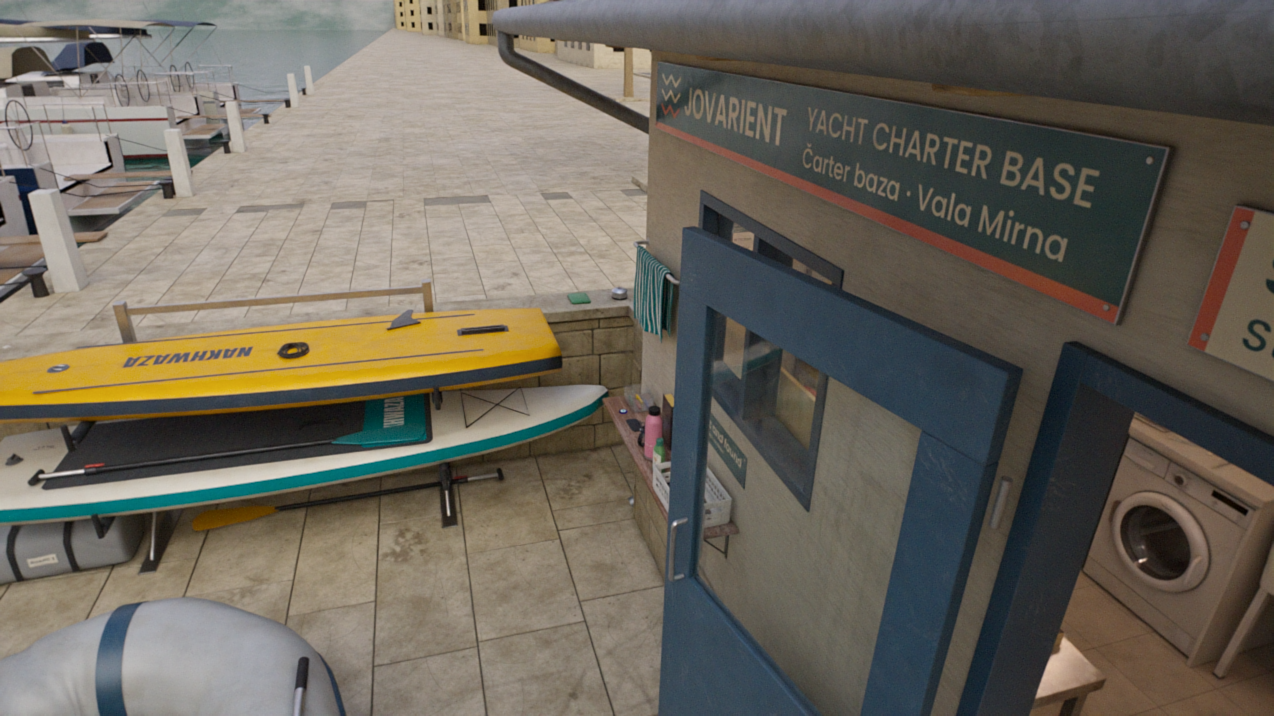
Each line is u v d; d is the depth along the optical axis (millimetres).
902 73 616
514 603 3482
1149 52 380
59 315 6700
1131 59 391
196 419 3736
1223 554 3024
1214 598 3077
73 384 3109
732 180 2442
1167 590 3242
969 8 492
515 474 4479
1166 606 3295
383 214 10393
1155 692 3055
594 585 3605
